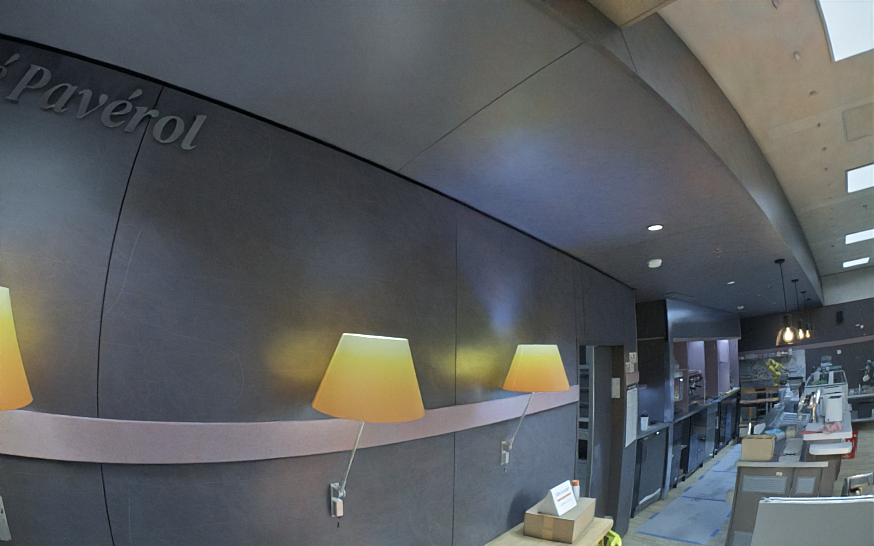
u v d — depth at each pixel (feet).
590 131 3.383
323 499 3.100
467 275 5.181
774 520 1.586
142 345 2.265
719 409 16.873
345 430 3.375
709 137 3.369
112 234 2.187
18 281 1.606
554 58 2.459
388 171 4.479
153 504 2.018
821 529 1.275
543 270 6.883
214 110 2.874
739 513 6.675
